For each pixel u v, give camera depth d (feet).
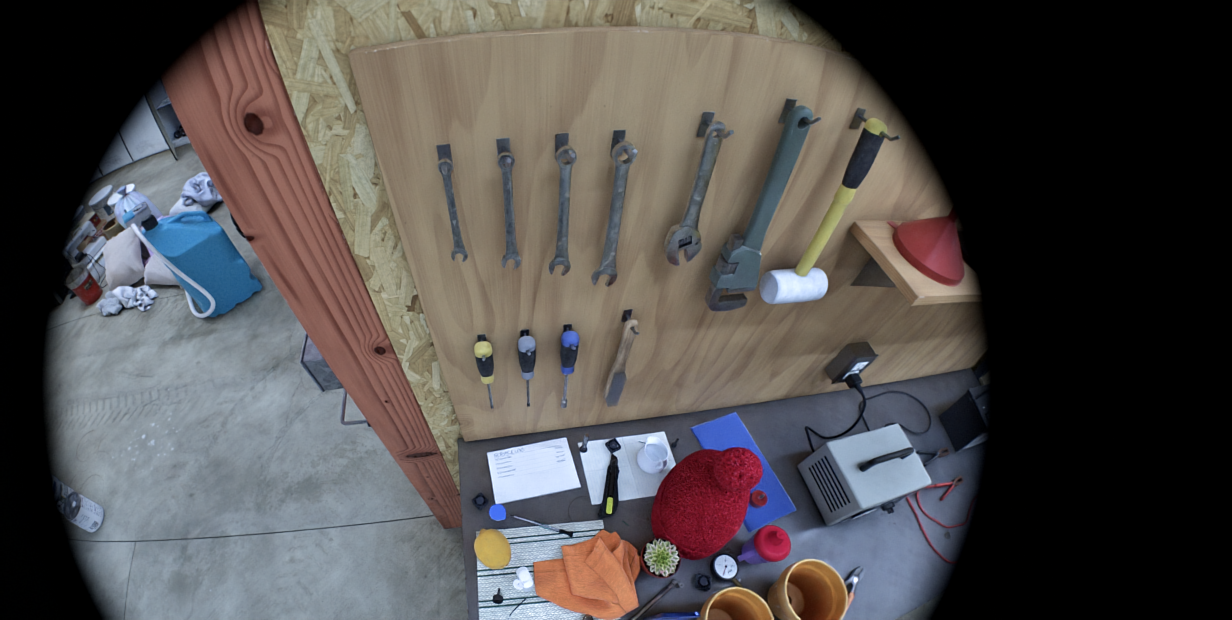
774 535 2.646
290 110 1.366
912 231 1.816
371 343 2.490
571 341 2.392
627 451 3.514
